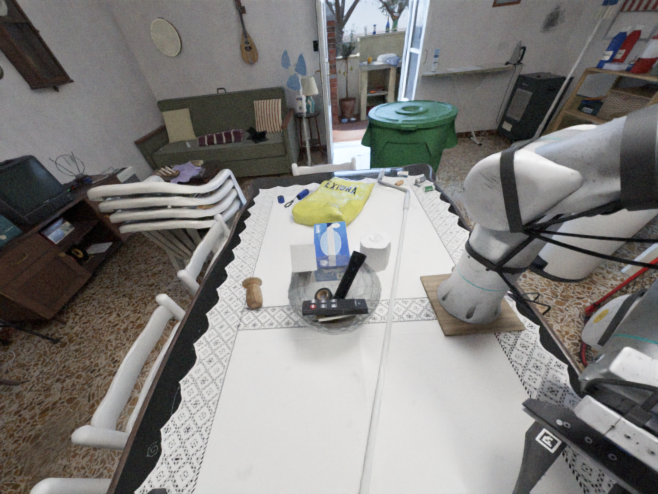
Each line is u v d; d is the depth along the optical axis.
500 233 0.436
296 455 0.454
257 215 1.077
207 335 0.658
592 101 2.273
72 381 1.424
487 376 0.520
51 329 1.718
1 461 1.166
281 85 3.134
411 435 0.459
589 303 1.469
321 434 0.474
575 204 0.285
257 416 0.507
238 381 0.562
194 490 0.432
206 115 3.205
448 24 2.701
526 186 0.307
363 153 3.499
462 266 0.547
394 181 1.186
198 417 0.515
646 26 2.095
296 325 0.655
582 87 2.656
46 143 1.989
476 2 2.575
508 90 3.147
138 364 0.677
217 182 1.260
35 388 1.415
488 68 2.684
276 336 0.637
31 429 1.257
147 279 2.000
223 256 0.896
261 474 0.439
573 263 1.502
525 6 2.593
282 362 0.585
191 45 2.855
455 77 3.053
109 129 2.555
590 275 1.614
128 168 2.470
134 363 0.665
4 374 1.499
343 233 0.814
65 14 2.187
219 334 0.657
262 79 3.090
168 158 2.986
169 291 1.877
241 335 0.649
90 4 2.424
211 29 2.752
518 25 2.701
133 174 2.516
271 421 0.498
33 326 1.754
